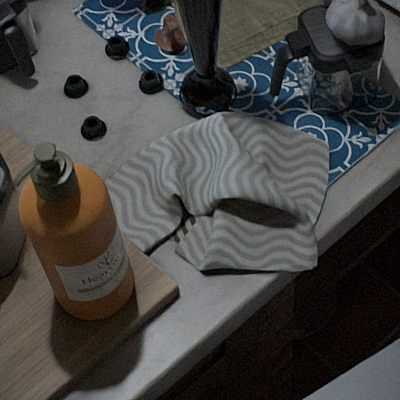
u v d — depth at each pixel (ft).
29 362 3.084
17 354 3.102
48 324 3.153
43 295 3.214
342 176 3.465
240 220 3.313
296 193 3.416
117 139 3.624
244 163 3.312
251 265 3.258
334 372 5.861
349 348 5.940
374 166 3.480
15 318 3.174
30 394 3.024
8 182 3.093
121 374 3.104
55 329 3.142
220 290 3.246
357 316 6.055
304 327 5.984
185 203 3.351
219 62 3.772
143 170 3.492
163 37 3.833
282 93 3.680
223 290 3.246
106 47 3.855
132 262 3.260
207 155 3.478
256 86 3.707
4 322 3.168
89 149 3.607
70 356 3.086
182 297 3.241
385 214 4.908
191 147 3.525
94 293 2.998
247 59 3.785
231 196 3.249
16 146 3.563
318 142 3.496
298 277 4.743
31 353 3.101
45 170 2.622
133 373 3.103
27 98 3.763
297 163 3.477
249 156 3.355
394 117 3.582
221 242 3.267
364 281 6.186
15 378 3.057
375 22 3.261
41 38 3.933
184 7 3.221
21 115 3.719
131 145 3.604
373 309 6.074
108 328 3.131
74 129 3.664
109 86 3.769
